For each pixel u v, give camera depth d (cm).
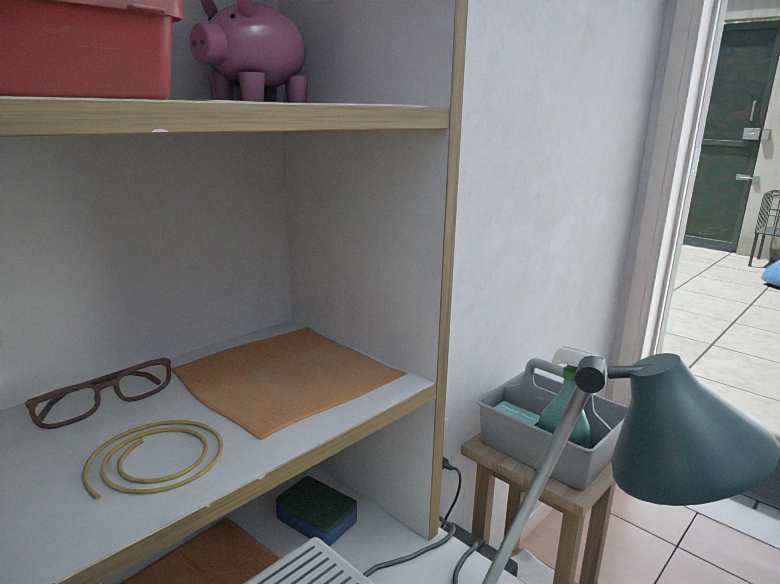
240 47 53.9
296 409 56.1
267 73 56.7
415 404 60.4
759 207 503.8
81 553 37.7
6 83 30.2
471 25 95.6
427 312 61.2
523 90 112.2
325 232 70.6
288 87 60.0
